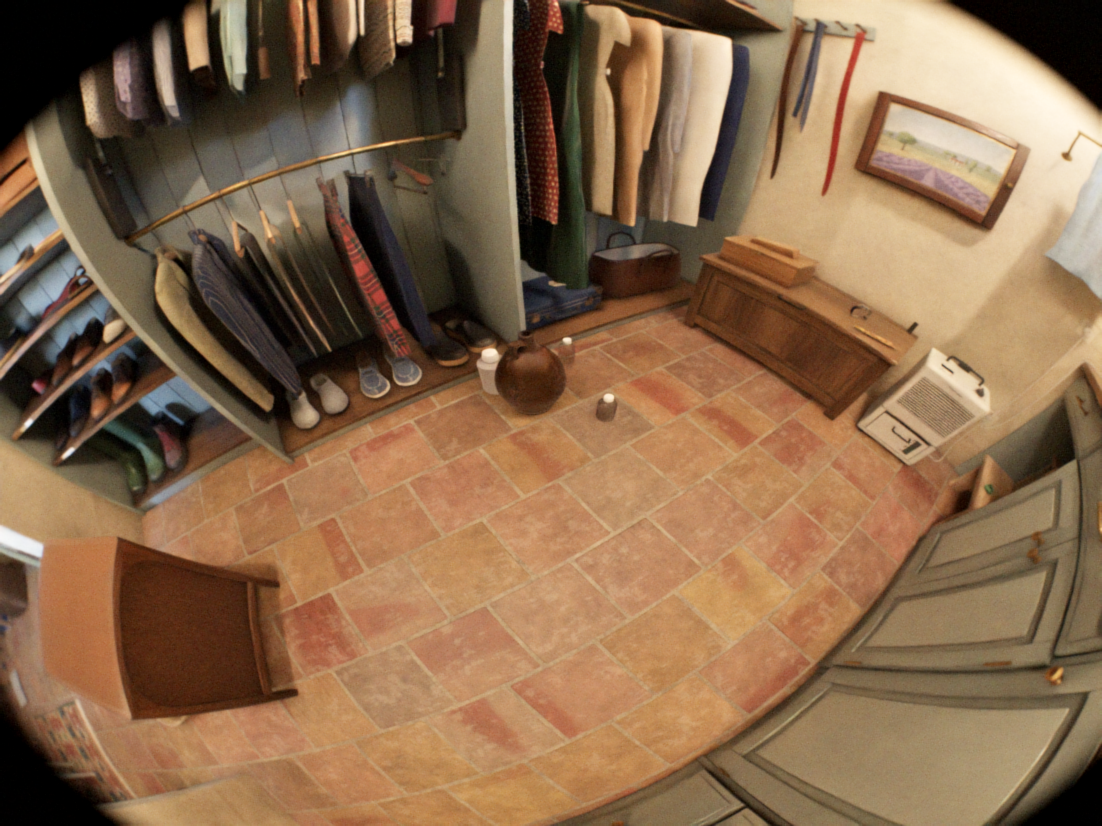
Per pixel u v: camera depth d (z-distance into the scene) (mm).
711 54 438
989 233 519
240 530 920
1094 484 259
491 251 1028
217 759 324
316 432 1116
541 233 1169
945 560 656
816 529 992
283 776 370
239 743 414
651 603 865
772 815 202
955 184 467
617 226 1664
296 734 506
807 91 522
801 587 874
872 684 447
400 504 1030
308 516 980
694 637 798
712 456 1165
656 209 1110
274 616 757
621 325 1606
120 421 759
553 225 1105
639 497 1068
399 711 627
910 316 1014
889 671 449
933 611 513
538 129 663
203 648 423
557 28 292
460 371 1306
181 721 357
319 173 723
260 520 952
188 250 598
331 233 899
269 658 663
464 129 641
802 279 1130
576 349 1485
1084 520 245
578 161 783
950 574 578
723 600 864
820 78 452
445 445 1169
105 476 729
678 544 975
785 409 1311
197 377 664
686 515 1032
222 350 714
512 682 716
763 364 1477
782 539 975
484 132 607
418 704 649
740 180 1126
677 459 1155
